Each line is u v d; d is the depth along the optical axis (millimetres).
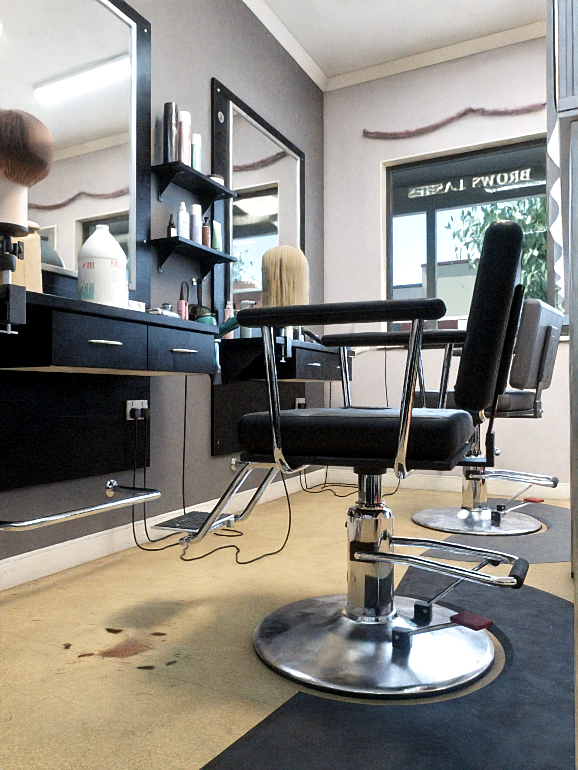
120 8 2232
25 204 1449
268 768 907
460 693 1157
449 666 1219
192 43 2669
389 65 3738
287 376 2863
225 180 2870
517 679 1189
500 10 3231
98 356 1701
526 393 2629
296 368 2852
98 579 1874
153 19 2429
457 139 3581
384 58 3691
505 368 1259
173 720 1062
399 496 3387
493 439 1283
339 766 912
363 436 1176
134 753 965
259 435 1258
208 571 1957
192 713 1086
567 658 1283
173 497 2521
